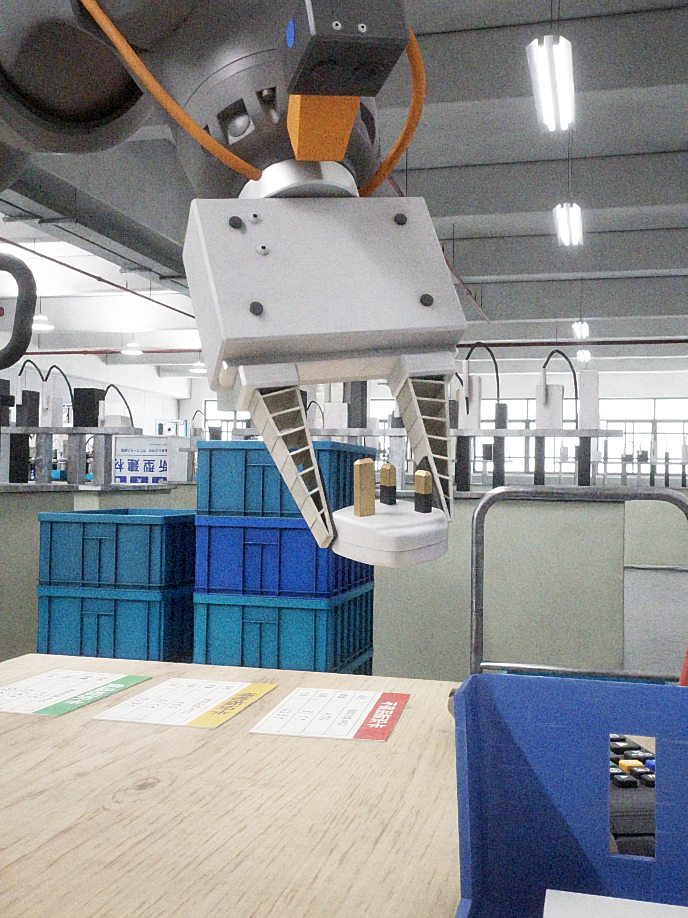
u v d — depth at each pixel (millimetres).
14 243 10538
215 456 2588
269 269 438
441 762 423
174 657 2716
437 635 3659
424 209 478
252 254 439
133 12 465
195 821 347
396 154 468
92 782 389
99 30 479
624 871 273
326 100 429
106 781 390
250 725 479
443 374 449
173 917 272
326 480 2510
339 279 445
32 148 673
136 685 566
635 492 2027
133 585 2638
